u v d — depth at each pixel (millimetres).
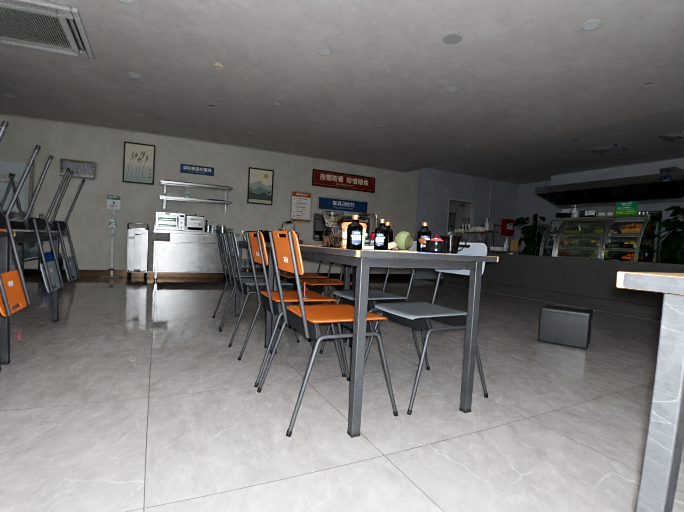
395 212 8856
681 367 534
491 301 5720
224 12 2880
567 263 5659
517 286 6477
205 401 1722
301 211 7816
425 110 4825
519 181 10177
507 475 1249
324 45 3336
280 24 3026
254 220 7406
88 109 5303
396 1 2653
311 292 2411
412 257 1480
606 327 3996
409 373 2268
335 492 1130
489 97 4270
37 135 5754
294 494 1110
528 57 3305
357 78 3991
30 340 2449
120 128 6259
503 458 1356
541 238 6687
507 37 3013
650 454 564
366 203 8486
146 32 3196
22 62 3783
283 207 7650
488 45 3161
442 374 2275
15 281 1693
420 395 1932
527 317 4432
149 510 995
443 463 1313
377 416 1669
